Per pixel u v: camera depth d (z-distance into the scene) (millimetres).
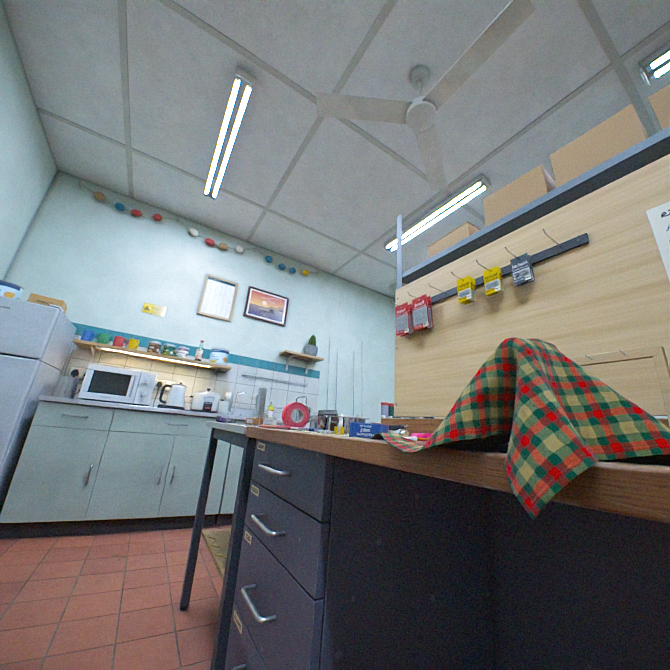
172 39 1638
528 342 266
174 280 2964
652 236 628
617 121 800
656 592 466
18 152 2007
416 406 1102
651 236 630
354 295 4234
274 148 2291
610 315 664
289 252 3673
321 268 3983
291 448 659
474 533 689
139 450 2075
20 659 866
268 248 3623
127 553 1673
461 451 280
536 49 1554
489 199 1134
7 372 1735
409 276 1364
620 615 495
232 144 2204
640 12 1355
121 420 2059
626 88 1674
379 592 523
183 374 2814
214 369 2925
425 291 1203
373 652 491
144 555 1670
